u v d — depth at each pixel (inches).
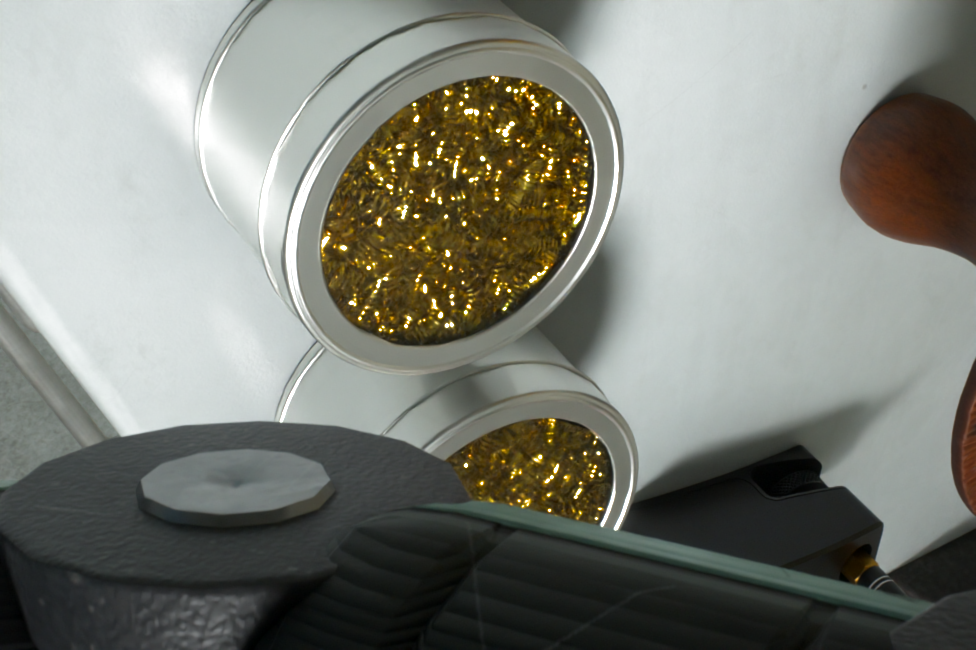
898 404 18.62
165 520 2.69
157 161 12.06
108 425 62.25
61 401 23.76
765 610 2.28
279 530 2.66
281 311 13.43
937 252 17.37
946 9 15.32
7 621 2.59
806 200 15.87
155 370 13.13
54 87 11.32
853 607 2.32
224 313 13.15
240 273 13.00
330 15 11.20
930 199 15.03
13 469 61.21
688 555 2.55
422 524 2.60
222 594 2.44
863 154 15.44
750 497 17.41
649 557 2.49
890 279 17.23
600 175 11.83
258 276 13.11
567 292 12.34
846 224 16.37
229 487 2.83
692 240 15.39
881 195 15.34
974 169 14.92
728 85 14.49
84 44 11.25
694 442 17.14
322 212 10.78
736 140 14.92
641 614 2.29
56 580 2.51
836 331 17.28
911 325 17.88
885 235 15.83
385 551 2.51
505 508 2.77
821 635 2.23
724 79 14.42
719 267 15.79
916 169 15.09
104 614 2.47
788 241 16.08
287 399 13.86
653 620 2.28
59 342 12.60
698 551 2.60
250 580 2.46
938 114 15.26
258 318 13.35
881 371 18.09
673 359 16.22
